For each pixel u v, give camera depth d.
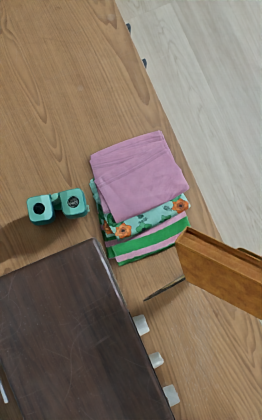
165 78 2.105
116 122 1.222
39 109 1.224
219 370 1.165
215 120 2.089
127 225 1.173
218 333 1.174
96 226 1.196
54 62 1.236
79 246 0.997
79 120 1.222
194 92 2.100
